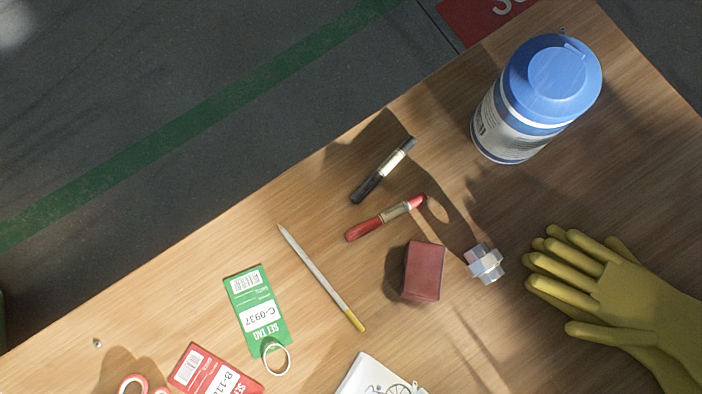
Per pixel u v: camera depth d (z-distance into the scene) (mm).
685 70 1960
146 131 1877
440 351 913
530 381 908
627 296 890
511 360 913
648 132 995
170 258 933
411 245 895
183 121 1887
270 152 1873
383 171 954
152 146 1867
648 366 901
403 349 912
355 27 1970
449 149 982
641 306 889
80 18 1950
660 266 949
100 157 1856
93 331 908
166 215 1823
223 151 1870
